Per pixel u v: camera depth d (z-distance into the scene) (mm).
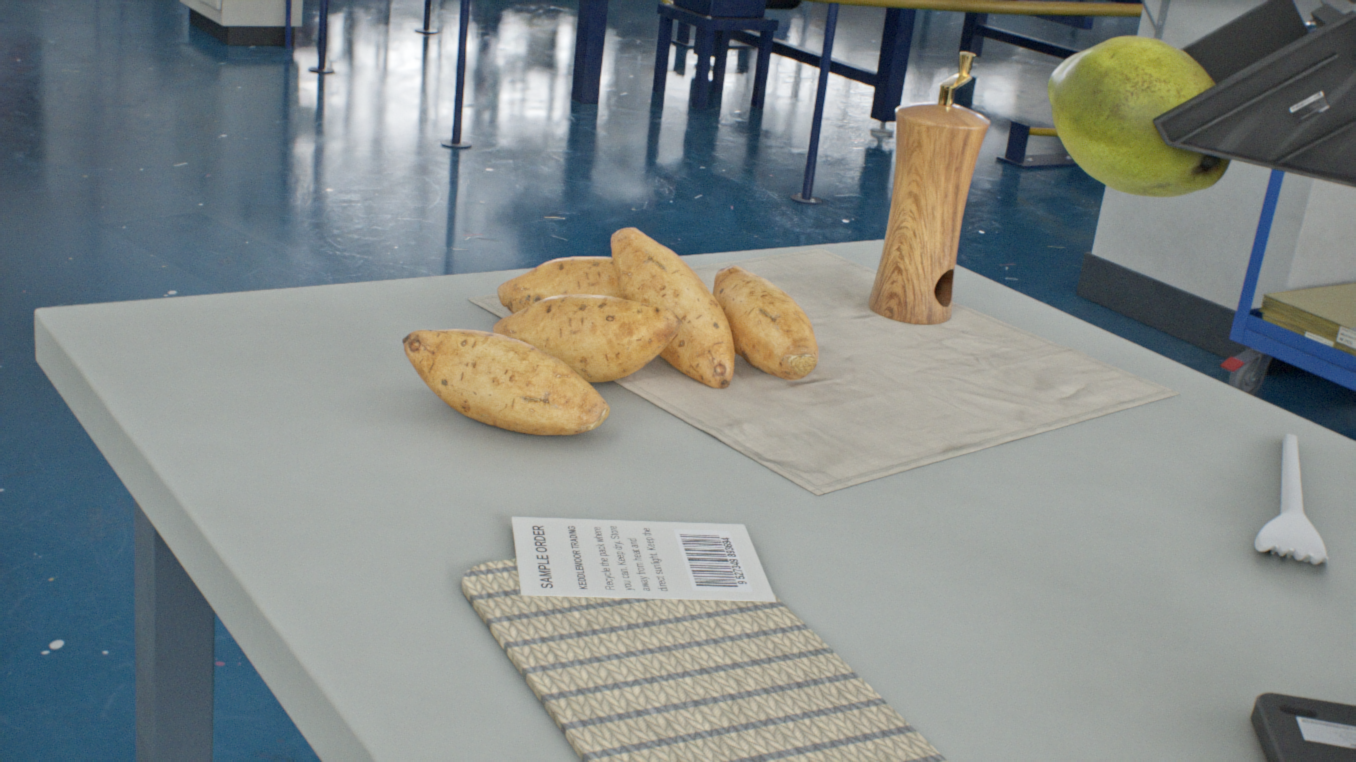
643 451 876
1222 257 3964
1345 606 795
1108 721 669
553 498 809
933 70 7630
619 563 741
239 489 779
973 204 5195
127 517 2569
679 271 972
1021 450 939
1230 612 774
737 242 4465
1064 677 699
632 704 634
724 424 921
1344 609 791
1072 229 5031
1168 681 706
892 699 666
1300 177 3760
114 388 876
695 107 6143
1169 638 743
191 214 4138
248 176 4538
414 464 828
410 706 622
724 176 5173
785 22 8573
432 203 4490
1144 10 4079
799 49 6423
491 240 4220
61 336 938
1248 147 618
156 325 972
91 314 977
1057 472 914
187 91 5453
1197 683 707
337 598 692
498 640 672
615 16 8101
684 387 971
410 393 916
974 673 693
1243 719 682
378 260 3954
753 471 868
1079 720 667
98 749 1995
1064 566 801
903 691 673
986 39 8825
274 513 760
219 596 727
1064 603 764
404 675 642
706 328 963
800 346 961
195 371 911
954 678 687
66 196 4164
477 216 4418
